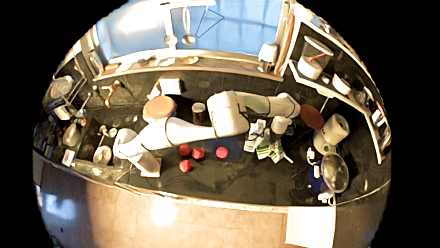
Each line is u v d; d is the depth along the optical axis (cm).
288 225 128.3
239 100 32.6
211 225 140.2
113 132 116.5
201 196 75.0
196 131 37.6
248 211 145.4
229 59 69.4
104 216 138.8
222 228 139.0
